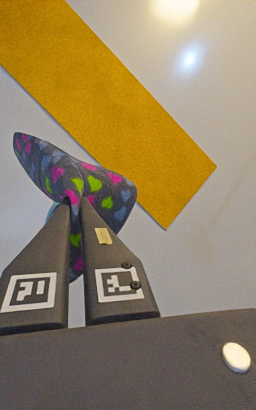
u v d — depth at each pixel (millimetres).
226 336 55
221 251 581
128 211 178
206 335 55
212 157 605
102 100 537
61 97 512
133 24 585
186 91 605
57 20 529
